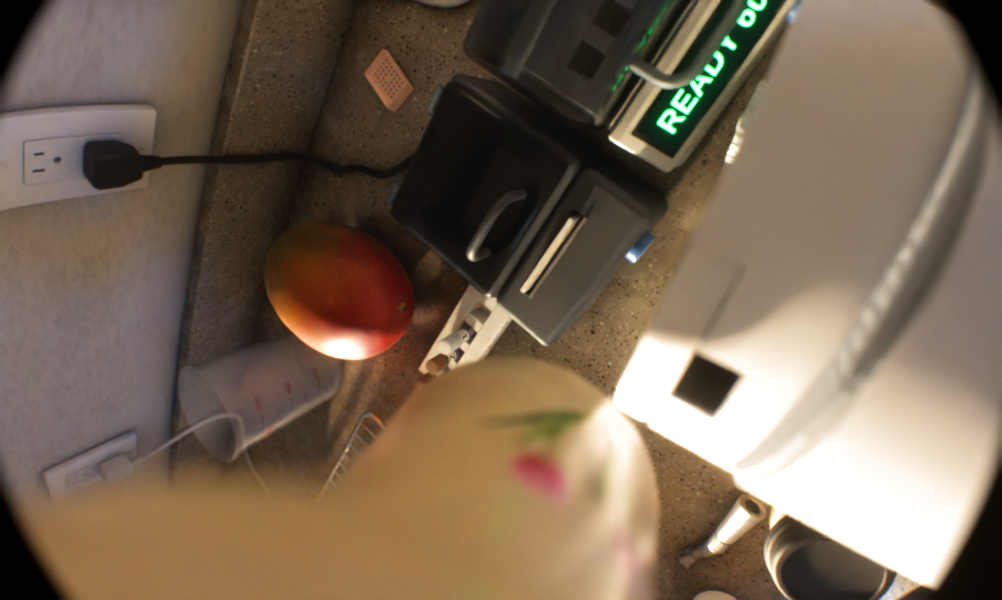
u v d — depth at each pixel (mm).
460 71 341
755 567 326
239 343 561
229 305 500
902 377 70
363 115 398
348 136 412
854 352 81
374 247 369
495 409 79
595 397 108
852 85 83
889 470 77
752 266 96
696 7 201
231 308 506
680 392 159
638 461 97
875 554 96
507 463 60
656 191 295
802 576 204
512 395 88
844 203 85
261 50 331
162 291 437
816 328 92
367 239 373
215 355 538
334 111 413
